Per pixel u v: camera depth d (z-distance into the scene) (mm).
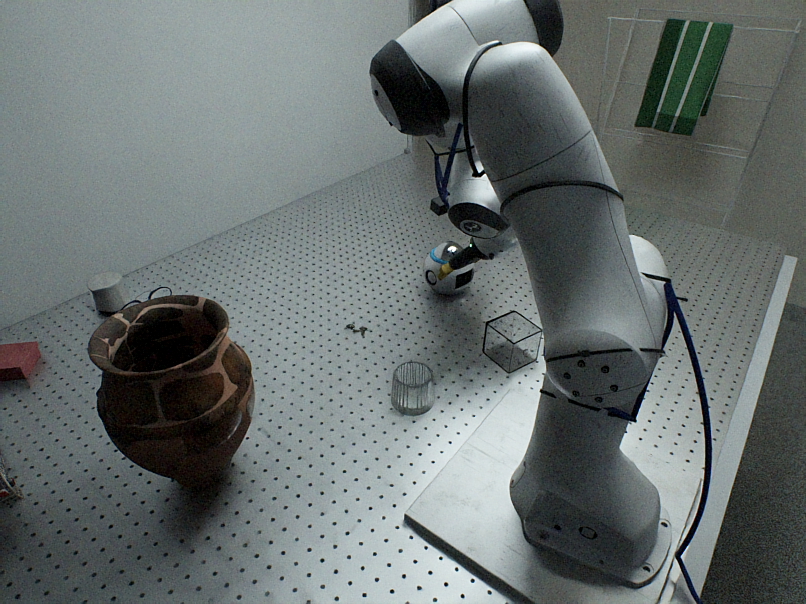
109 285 1140
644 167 2613
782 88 2148
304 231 1515
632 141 2591
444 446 870
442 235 1493
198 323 766
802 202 2286
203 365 669
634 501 669
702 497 607
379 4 1684
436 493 777
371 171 1909
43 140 1069
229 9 1288
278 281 1292
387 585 681
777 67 2126
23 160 1053
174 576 690
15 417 922
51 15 1005
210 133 1368
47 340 1101
